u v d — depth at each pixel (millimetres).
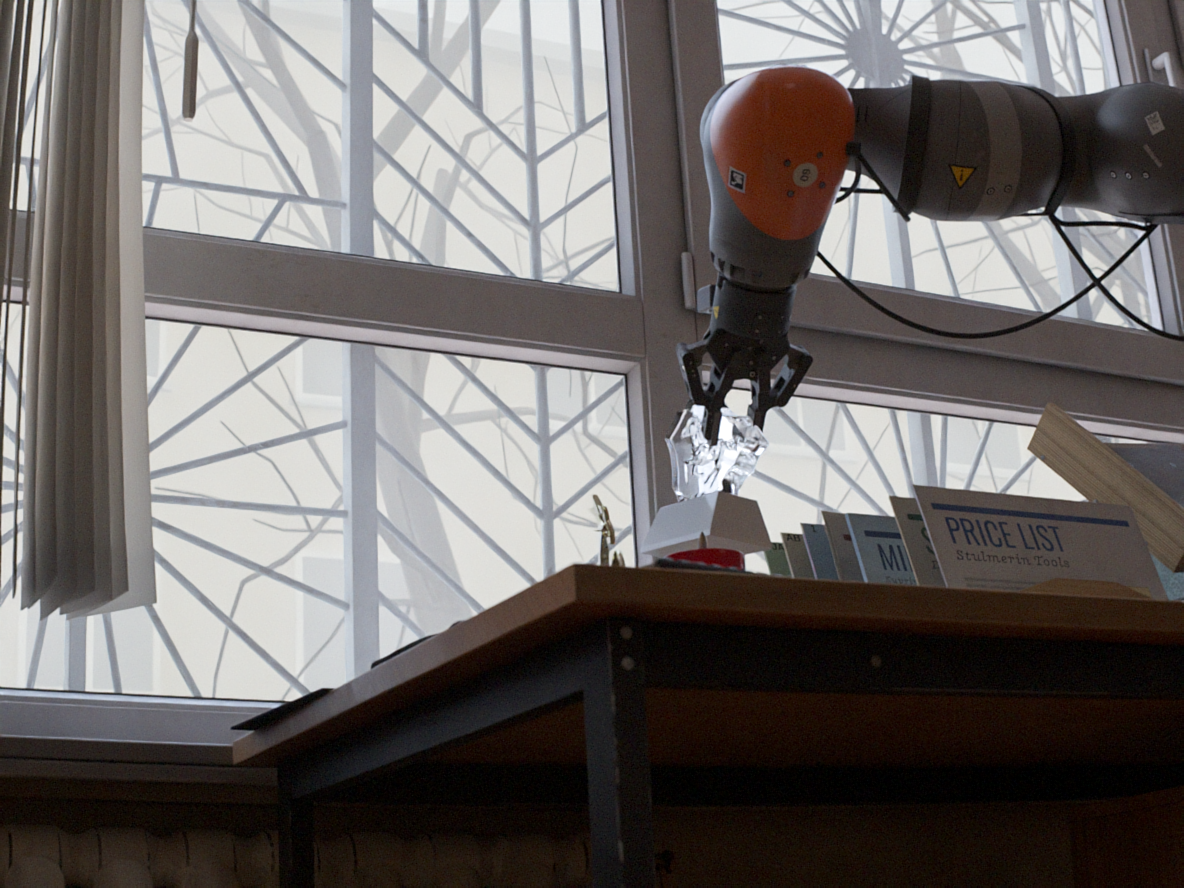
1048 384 2647
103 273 1781
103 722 1885
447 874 1913
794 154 1534
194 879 1789
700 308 1759
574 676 1157
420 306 2210
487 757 1746
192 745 1751
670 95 2486
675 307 2380
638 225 2394
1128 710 1685
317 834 1994
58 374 1803
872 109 1647
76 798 1854
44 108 1919
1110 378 2712
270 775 1777
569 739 1648
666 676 1134
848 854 2295
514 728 1566
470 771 1788
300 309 2136
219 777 1753
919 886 2329
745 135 1541
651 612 1118
